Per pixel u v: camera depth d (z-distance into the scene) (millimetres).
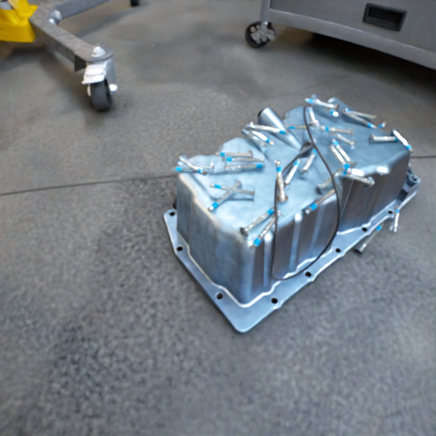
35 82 778
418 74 864
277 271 402
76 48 677
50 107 694
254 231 338
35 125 651
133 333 387
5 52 901
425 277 446
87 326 389
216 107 697
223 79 775
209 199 365
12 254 448
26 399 327
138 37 944
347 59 881
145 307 408
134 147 605
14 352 359
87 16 1116
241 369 365
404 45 705
